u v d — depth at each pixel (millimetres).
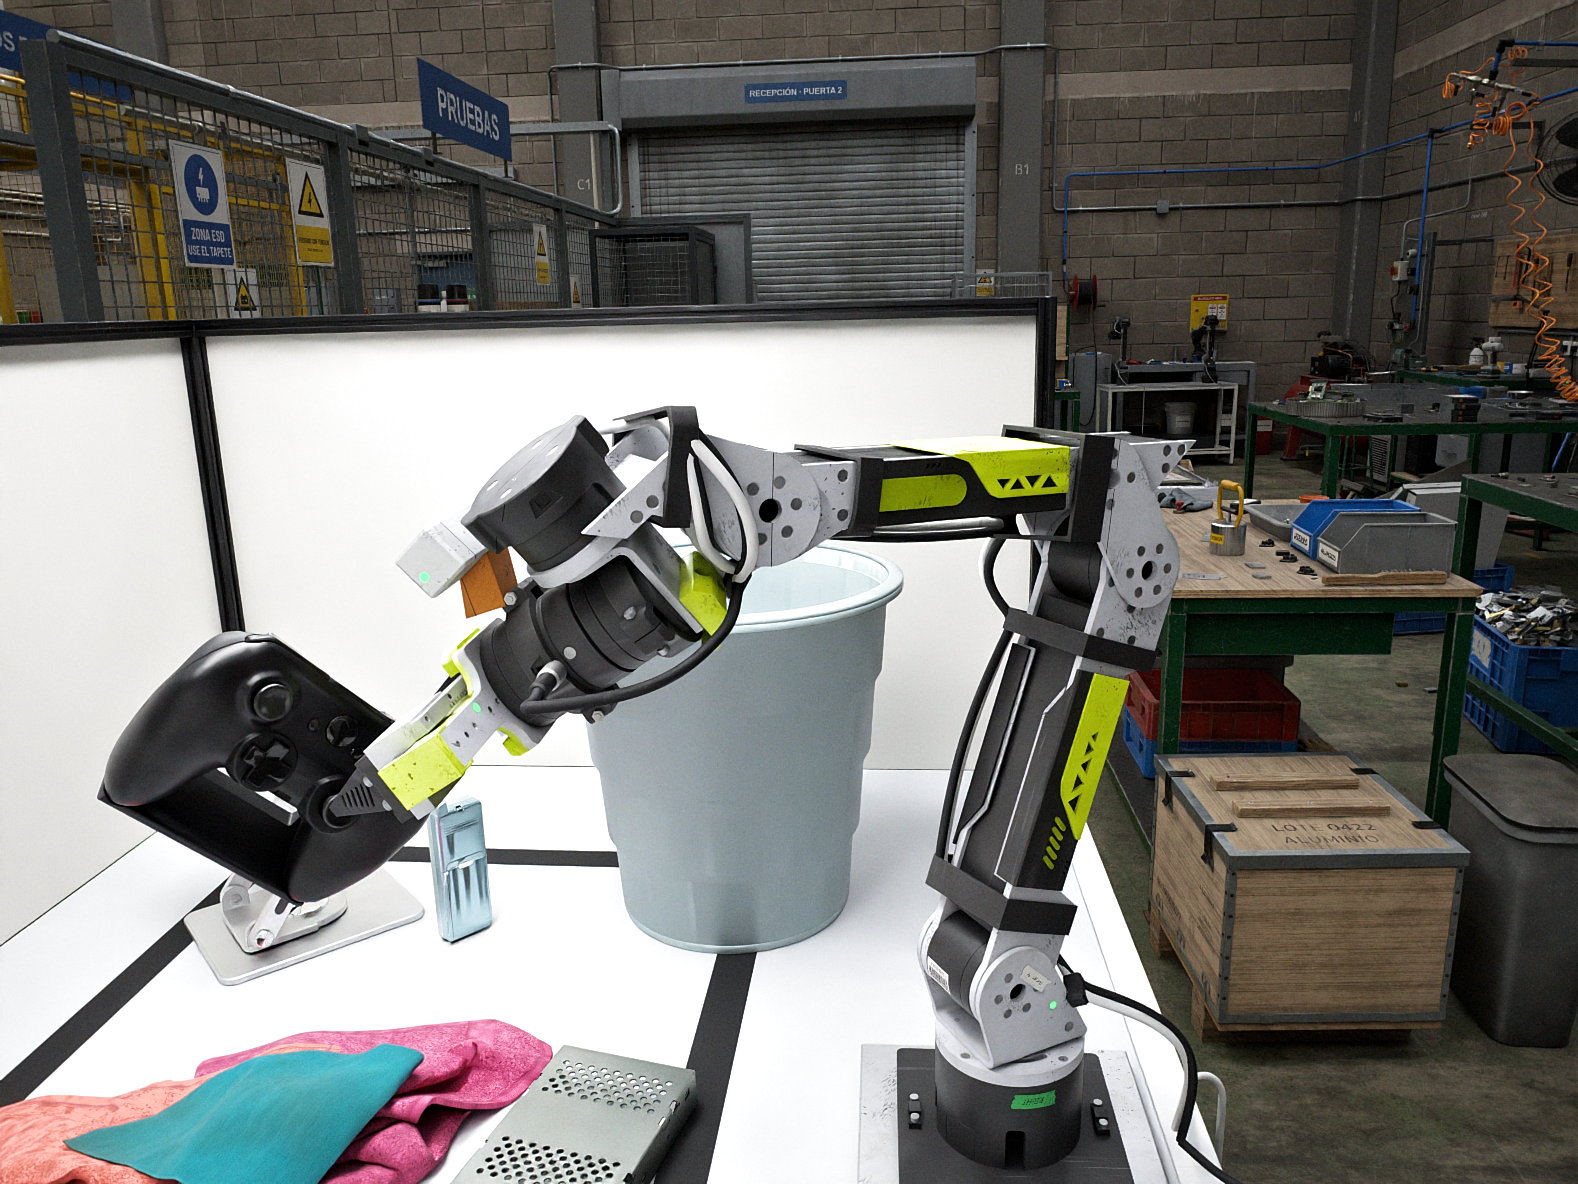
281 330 1306
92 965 1009
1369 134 9824
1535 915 2158
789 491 547
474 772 1416
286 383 1341
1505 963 2209
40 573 1098
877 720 1380
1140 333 10740
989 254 10680
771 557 549
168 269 5349
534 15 10497
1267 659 3300
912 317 1247
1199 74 10169
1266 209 10396
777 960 992
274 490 1374
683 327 1289
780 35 10372
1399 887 2097
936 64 9920
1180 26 10094
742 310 1260
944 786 1340
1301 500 3292
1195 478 6344
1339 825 2193
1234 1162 1966
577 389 1315
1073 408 8350
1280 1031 2276
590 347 1302
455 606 1390
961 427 1290
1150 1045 870
